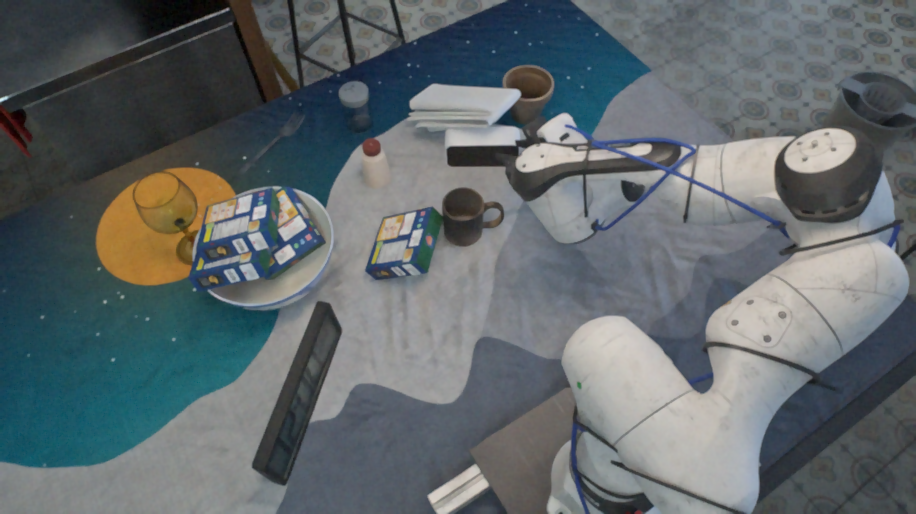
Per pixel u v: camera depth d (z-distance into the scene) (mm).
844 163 616
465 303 1166
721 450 587
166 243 1252
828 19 2735
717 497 577
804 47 2640
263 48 1577
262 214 1061
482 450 976
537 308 1157
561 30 1570
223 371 1104
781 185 665
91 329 1153
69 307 1179
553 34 1562
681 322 1135
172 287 1198
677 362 1094
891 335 1112
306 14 2824
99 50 1377
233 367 1108
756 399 596
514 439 984
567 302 1162
